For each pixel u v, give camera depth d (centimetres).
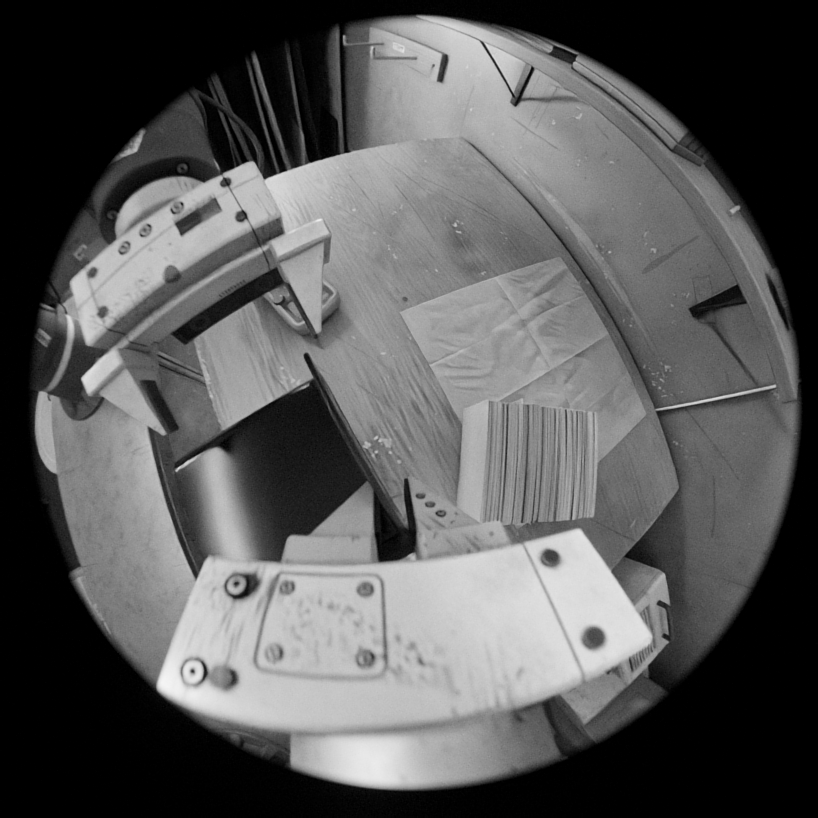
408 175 46.9
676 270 31.1
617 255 40.7
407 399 39.0
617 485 41.6
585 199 39.6
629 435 43.7
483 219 47.0
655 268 34.7
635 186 29.2
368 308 40.5
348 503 10.4
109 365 8.2
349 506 10.2
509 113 39.0
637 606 44.5
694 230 24.4
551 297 45.7
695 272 27.9
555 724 73.3
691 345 34.4
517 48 15.0
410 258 43.0
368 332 39.8
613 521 40.4
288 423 14.0
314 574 5.9
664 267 33.0
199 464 12.8
